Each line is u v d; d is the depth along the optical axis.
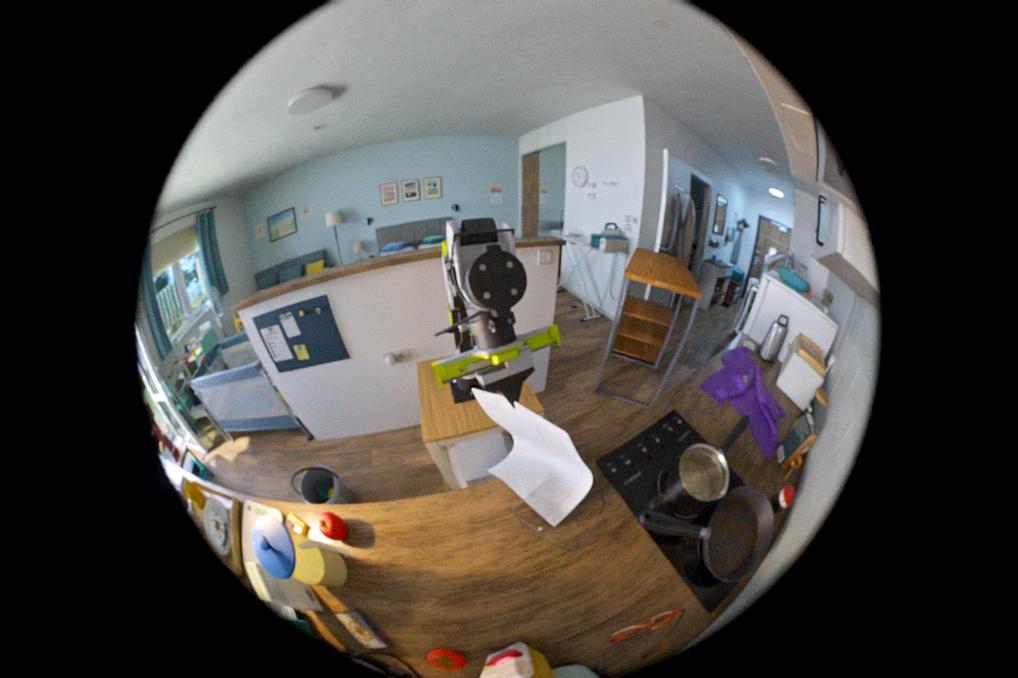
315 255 3.128
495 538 0.288
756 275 3.181
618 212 2.192
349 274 0.833
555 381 1.865
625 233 2.194
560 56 0.869
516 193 4.224
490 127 2.934
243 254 2.230
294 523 0.196
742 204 2.729
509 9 0.339
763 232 2.676
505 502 0.352
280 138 1.042
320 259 3.207
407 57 0.734
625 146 1.742
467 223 0.276
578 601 0.163
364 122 1.755
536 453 0.442
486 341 0.295
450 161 3.465
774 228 2.339
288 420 1.054
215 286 1.388
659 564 0.187
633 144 1.642
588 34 0.516
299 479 0.887
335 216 2.895
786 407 0.372
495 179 3.936
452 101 1.774
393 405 1.316
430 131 2.806
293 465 0.958
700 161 1.832
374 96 1.204
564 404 1.651
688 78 0.594
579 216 2.828
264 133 0.721
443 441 0.610
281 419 1.024
